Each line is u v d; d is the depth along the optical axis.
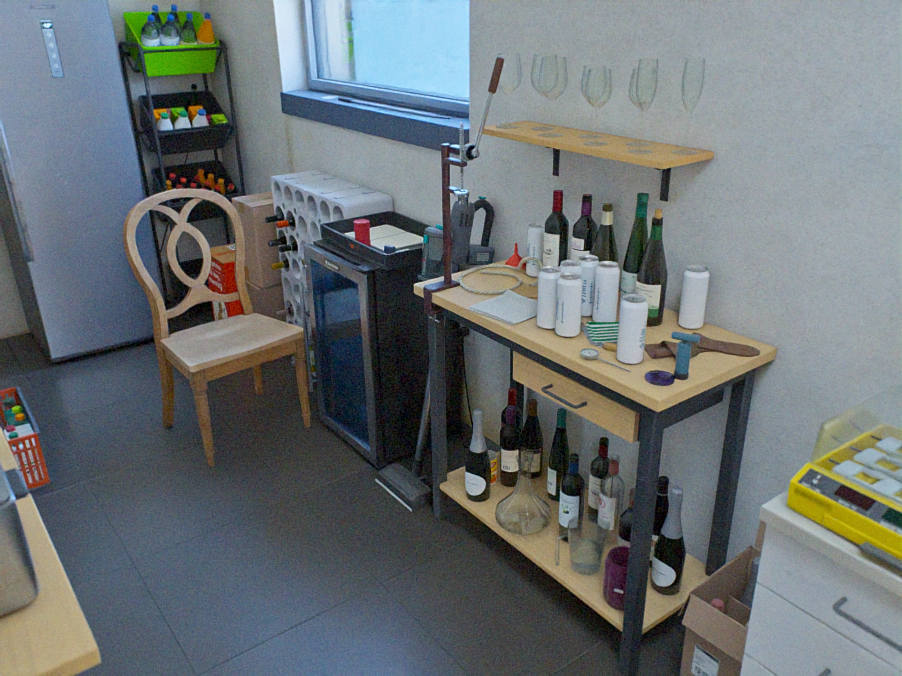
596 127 2.308
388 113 3.157
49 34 3.541
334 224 3.174
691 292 2.073
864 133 1.705
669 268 2.223
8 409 3.345
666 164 1.911
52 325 3.944
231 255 4.099
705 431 2.272
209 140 4.425
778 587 1.473
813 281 1.885
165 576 2.584
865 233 1.757
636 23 2.103
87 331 4.055
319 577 2.564
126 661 2.263
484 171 2.782
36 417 3.574
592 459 2.711
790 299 1.945
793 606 1.457
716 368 1.901
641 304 1.864
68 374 3.973
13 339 4.389
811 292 1.896
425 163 3.064
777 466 2.104
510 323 2.165
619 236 2.344
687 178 2.097
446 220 2.364
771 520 1.420
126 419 3.542
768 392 2.066
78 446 3.338
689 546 2.445
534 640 2.303
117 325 4.136
